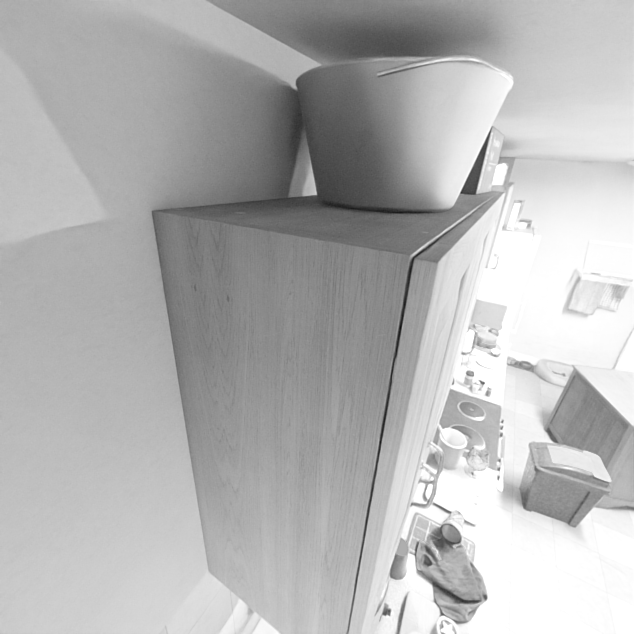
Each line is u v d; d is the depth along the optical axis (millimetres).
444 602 1080
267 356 349
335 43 471
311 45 484
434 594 1103
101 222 327
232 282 338
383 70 354
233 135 444
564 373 3882
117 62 304
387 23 397
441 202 459
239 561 565
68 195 297
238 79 428
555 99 744
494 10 353
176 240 361
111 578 450
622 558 2094
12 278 276
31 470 327
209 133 410
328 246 266
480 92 377
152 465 464
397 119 380
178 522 545
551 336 3994
